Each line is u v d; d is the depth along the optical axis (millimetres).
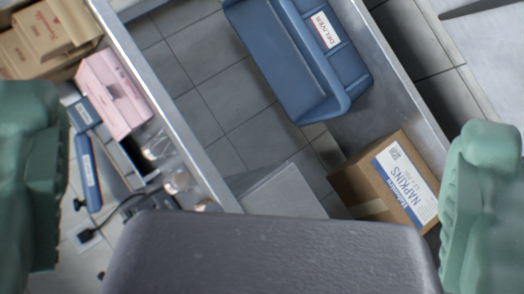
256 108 2460
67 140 162
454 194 158
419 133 2071
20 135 147
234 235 66
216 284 58
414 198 2069
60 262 2046
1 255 111
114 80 1622
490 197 152
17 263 113
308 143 2528
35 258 136
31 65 1673
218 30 2461
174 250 62
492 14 627
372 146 2168
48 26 1577
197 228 66
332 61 2030
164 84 2321
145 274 58
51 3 1573
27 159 139
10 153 140
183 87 2350
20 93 152
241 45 2490
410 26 2243
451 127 2357
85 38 1591
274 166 1818
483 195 153
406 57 2347
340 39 2065
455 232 146
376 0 2310
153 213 67
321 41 2025
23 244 123
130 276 58
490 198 152
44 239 135
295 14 1978
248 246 64
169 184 1665
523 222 147
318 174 2516
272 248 64
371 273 63
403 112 2079
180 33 2390
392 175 2063
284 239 66
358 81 2056
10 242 117
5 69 1784
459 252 148
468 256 144
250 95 2461
